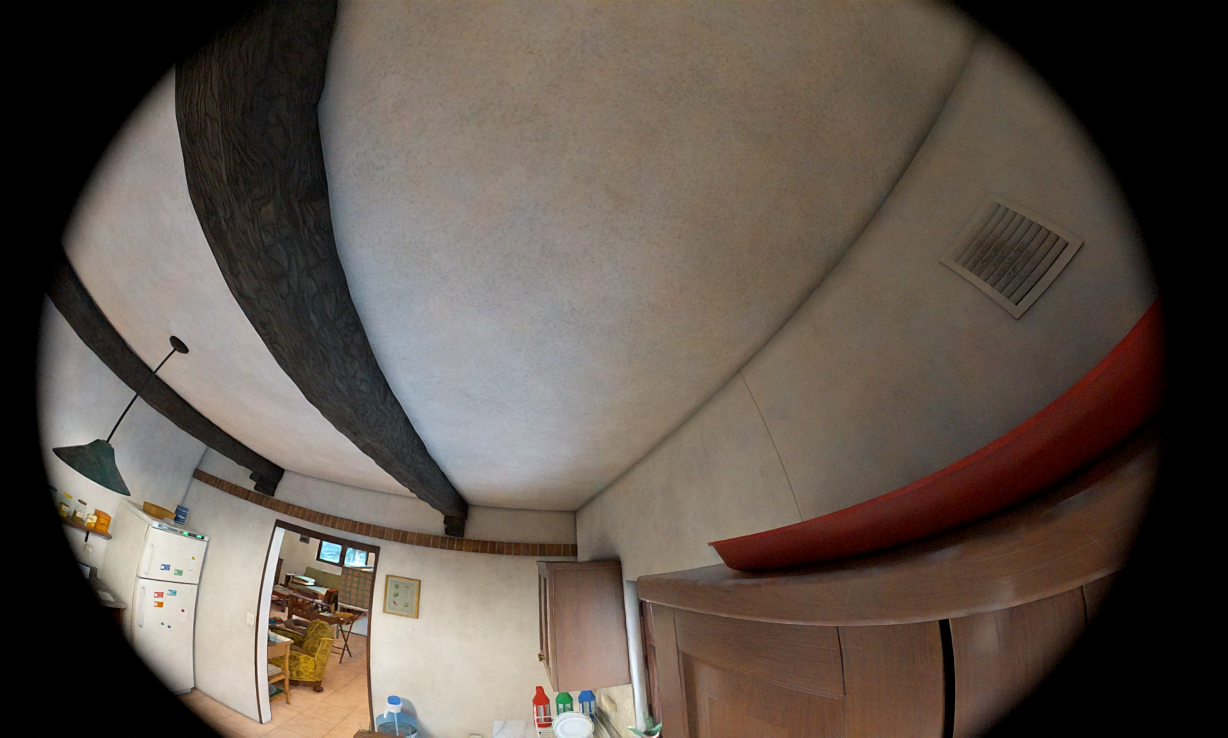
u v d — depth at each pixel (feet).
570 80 0.626
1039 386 0.343
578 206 1.124
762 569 0.550
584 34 0.447
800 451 1.505
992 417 0.524
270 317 0.850
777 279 1.479
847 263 1.272
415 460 2.795
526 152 0.885
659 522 2.965
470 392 2.289
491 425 2.790
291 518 4.337
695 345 1.952
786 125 0.734
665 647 0.639
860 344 1.209
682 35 0.438
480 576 5.255
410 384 2.151
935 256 0.751
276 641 2.189
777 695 0.253
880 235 1.028
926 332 0.845
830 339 1.409
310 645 3.289
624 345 1.923
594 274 1.449
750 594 0.423
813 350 1.530
